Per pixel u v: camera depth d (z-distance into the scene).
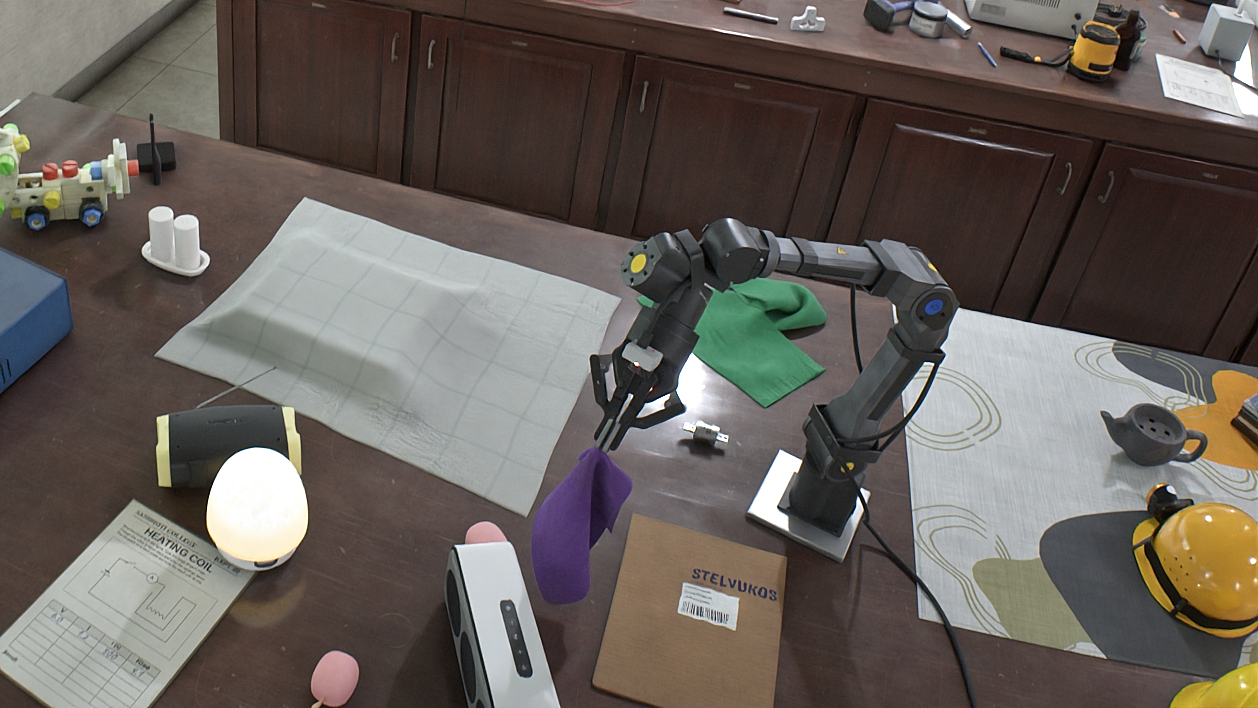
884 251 1.167
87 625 1.209
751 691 1.110
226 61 3.483
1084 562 1.226
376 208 2.023
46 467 1.438
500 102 3.110
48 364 1.627
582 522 1.164
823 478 1.289
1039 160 2.513
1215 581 1.090
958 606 1.191
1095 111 2.419
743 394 1.564
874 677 1.115
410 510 1.381
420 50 3.152
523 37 2.996
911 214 2.717
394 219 1.991
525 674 1.050
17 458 1.451
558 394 1.575
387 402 1.544
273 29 3.339
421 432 1.508
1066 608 1.166
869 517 1.257
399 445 1.486
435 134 3.250
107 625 1.210
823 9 2.870
